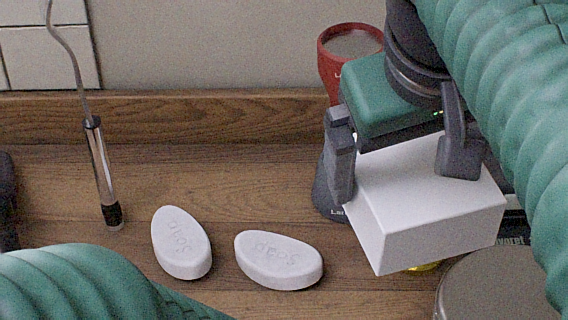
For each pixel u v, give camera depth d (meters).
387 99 0.632
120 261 0.371
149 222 1.070
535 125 0.382
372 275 0.999
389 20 0.575
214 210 1.079
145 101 1.123
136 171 1.132
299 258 0.983
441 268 1.001
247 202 1.086
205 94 1.117
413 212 0.725
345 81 0.645
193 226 1.026
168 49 1.098
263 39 1.083
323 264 1.014
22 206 1.097
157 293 0.385
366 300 0.975
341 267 1.009
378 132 0.643
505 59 0.413
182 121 1.140
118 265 0.367
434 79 0.588
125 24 1.078
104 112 1.137
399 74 0.614
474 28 0.440
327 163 0.726
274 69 1.109
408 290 0.982
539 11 0.421
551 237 0.355
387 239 0.717
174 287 0.999
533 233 0.366
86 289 0.341
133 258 1.032
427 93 0.611
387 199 0.732
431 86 0.596
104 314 0.339
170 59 1.106
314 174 1.115
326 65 0.943
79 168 1.141
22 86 1.132
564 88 0.383
